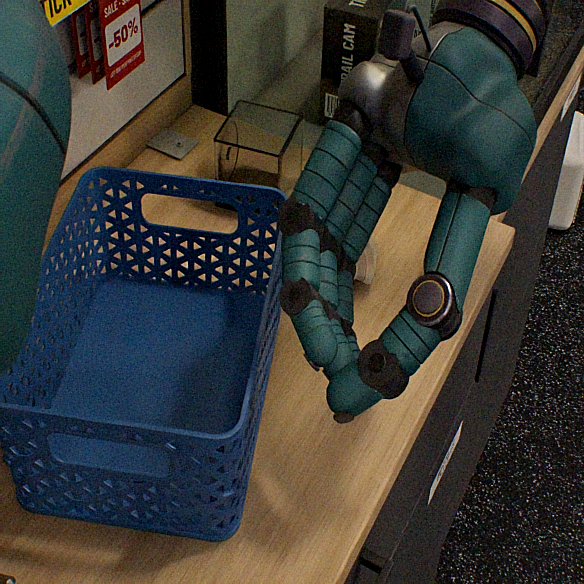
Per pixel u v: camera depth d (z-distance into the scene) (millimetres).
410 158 674
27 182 162
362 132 676
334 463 770
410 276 937
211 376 823
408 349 638
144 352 841
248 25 1198
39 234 176
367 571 851
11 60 153
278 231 851
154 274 904
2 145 151
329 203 671
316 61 1347
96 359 833
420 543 1120
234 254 878
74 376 818
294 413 806
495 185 649
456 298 640
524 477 1873
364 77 667
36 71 157
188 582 688
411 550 1068
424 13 1351
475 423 1591
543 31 691
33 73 157
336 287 696
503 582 1704
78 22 871
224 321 873
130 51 900
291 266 654
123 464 753
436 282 639
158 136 1089
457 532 1776
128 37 890
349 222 704
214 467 655
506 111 644
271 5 1241
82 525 719
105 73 876
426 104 638
